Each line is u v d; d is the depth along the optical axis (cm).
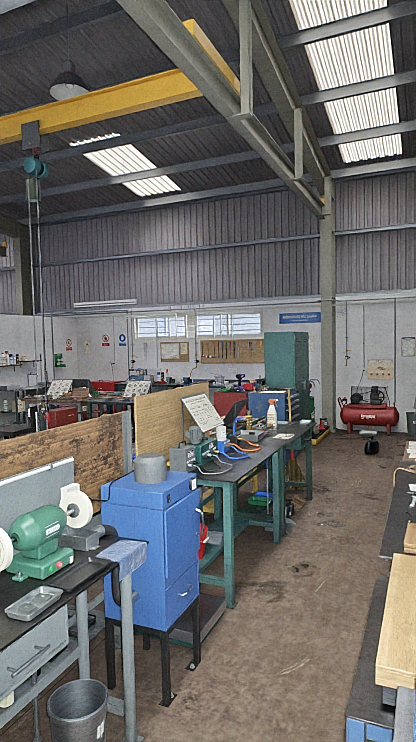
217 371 1019.1
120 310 1100.9
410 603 141.7
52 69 653.9
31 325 1026.6
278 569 362.5
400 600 143.4
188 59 363.2
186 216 1041.9
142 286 1096.5
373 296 887.3
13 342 982.3
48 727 217.0
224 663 257.7
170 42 340.7
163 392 361.0
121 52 614.8
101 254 1132.1
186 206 1039.0
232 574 311.9
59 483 210.5
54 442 213.9
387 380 886.7
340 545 402.4
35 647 152.8
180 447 327.0
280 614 302.7
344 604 312.6
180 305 1044.8
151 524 224.5
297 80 660.1
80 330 1152.2
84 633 212.4
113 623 236.7
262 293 986.3
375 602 163.2
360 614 300.8
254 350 975.1
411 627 129.9
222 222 1011.3
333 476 606.4
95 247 1137.8
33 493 196.7
